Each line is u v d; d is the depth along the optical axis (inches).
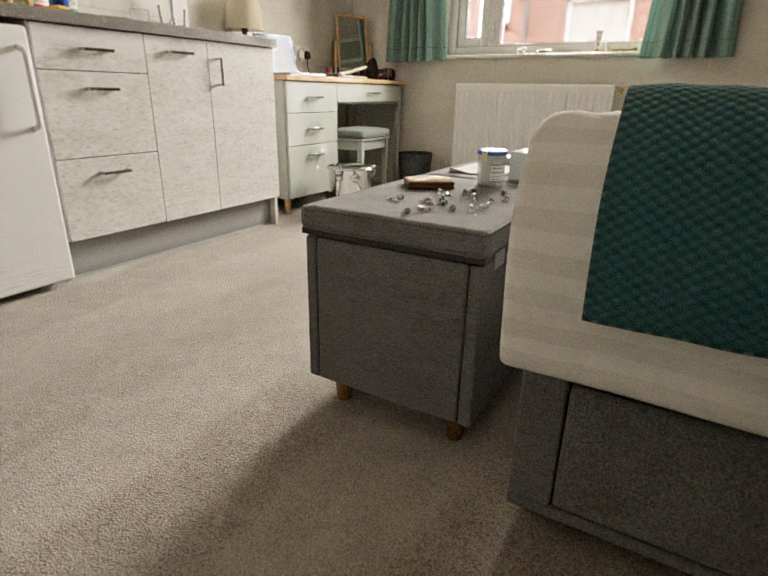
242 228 103.56
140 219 81.36
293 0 131.37
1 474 37.72
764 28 107.03
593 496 29.63
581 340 24.16
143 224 81.98
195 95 85.52
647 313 20.60
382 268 38.64
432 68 145.40
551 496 31.77
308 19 137.39
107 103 73.33
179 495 36.08
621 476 28.38
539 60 130.67
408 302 38.33
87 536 32.65
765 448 24.26
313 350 44.95
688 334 20.14
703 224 19.34
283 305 68.36
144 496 35.93
